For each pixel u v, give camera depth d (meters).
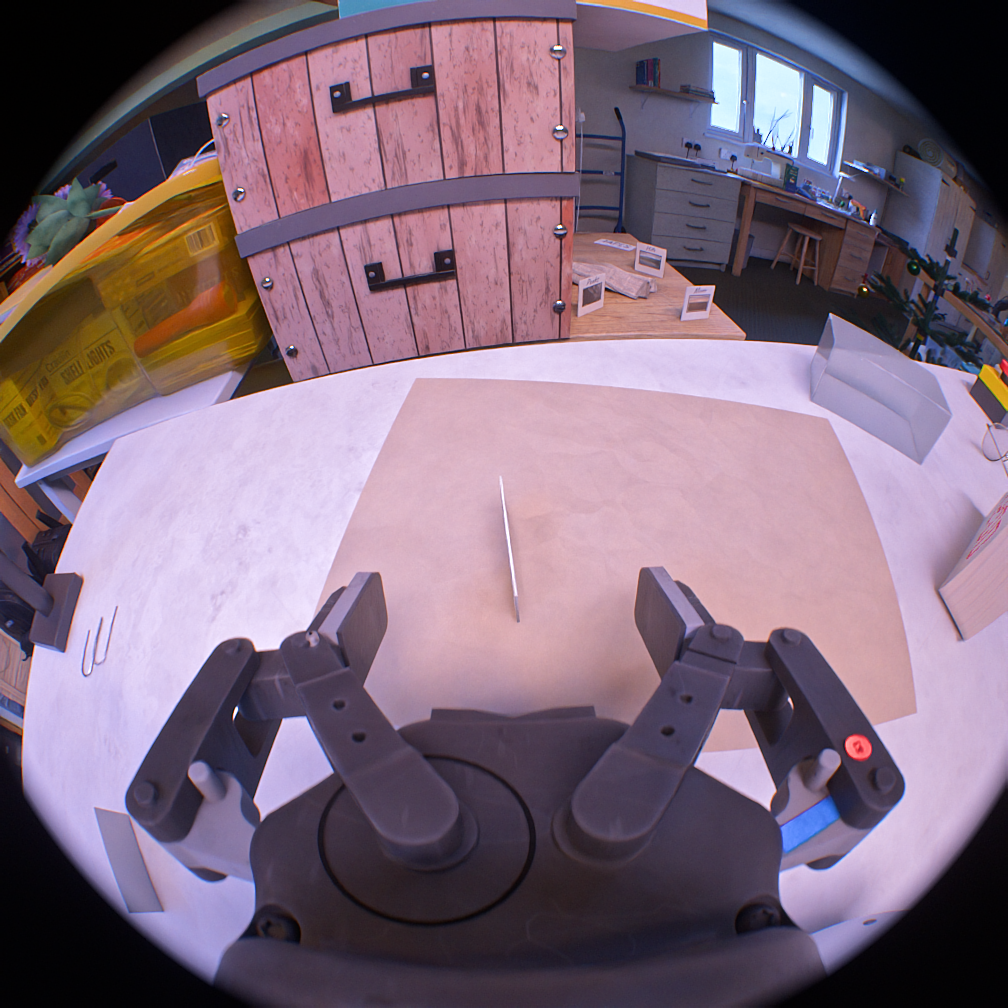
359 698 0.065
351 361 0.422
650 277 0.567
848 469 0.207
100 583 0.175
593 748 0.061
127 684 0.137
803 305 2.108
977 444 0.223
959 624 0.124
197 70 0.513
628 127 1.900
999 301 0.898
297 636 0.087
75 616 0.157
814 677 0.067
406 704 0.144
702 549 0.181
